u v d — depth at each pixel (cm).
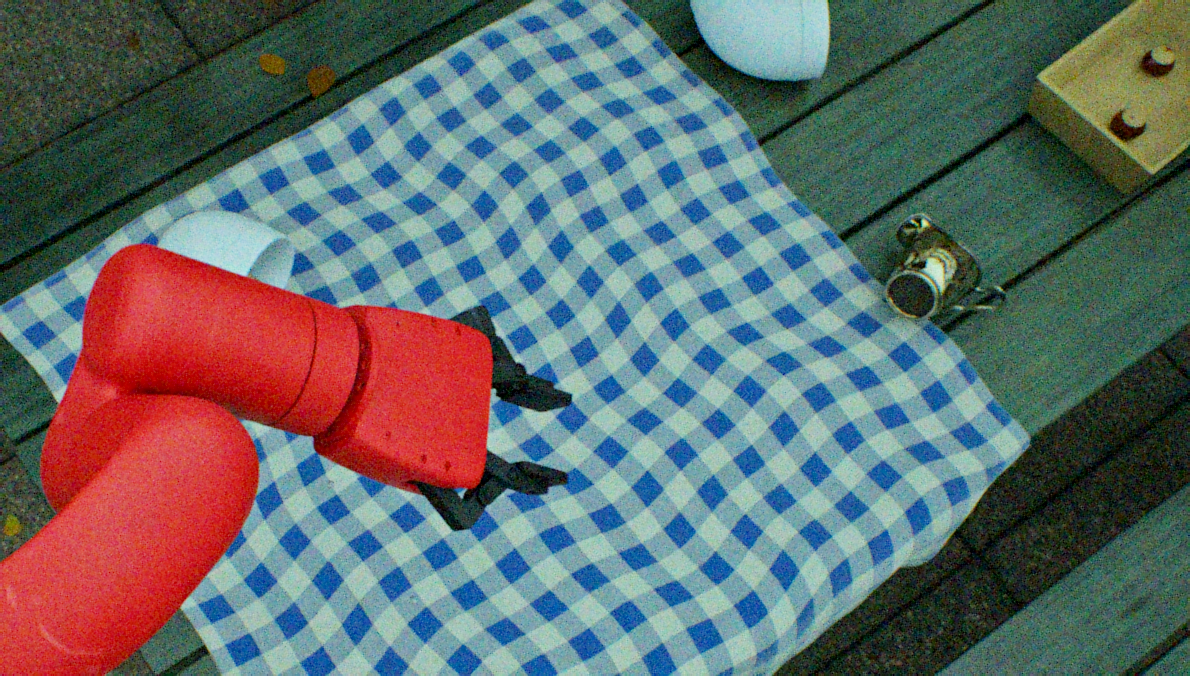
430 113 146.5
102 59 241.3
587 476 130.4
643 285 138.6
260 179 142.5
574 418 132.8
